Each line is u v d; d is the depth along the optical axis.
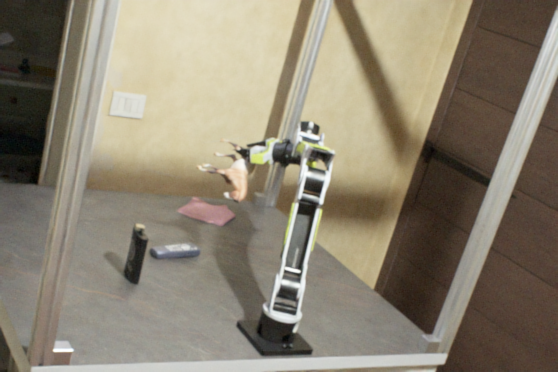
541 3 2.874
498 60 3.032
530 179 2.903
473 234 2.091
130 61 2.719
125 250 2.298
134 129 2.835
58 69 2.777
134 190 2.942
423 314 3.340
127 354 1.796
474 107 3.126
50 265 1.577
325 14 2.715
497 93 3.033
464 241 3.159
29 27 4.306
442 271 3.254
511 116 2.977
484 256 2.101
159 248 2.314
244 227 2.702
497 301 3.020
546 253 2.842
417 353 2.162
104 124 2.776
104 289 2.050
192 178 3.032
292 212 1.979
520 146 1.981
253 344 1.971
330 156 1.959
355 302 2.367
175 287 2.162
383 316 2.326
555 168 2.816
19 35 4.301
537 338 2.868
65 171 1.506
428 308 3.316
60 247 1.579
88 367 1.721
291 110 2.828
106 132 2.793
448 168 3.235
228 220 2.708
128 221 2.499
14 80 4.048
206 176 3.056
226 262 2.399
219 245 2.505
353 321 2.245
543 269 2.851
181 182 3.018
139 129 2.844
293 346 1.990
